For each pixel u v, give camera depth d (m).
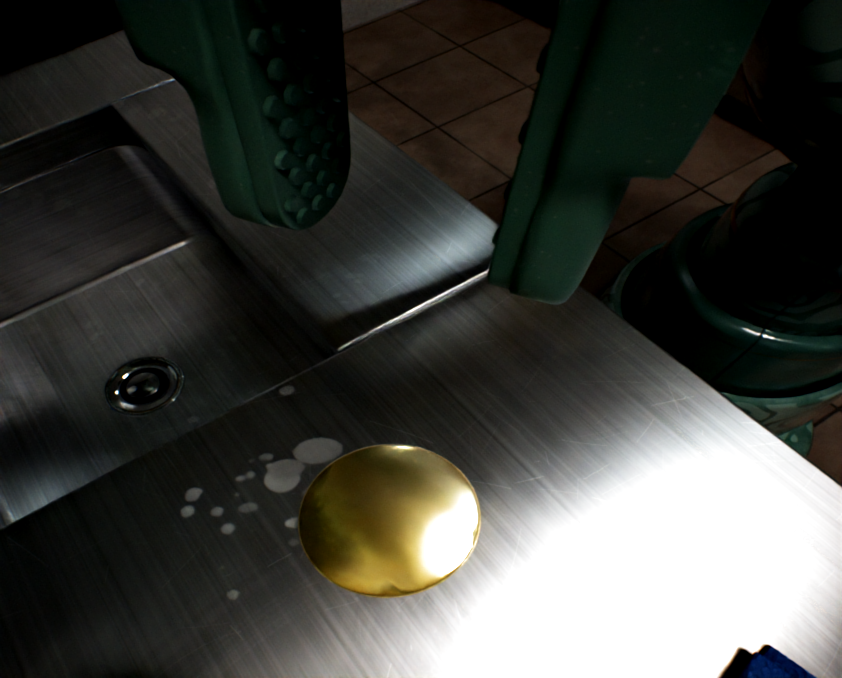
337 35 0.069
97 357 0.558
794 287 0.505
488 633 0.244
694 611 0.242
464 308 0.330
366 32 1.959
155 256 0.619
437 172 1.586
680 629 0.239
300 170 0.075
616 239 1.417
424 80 1.800
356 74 1.843
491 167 1.580
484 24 1.929
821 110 0.301
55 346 0.569
